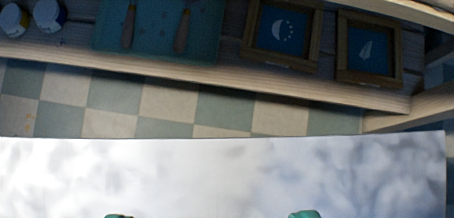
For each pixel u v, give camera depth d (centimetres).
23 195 36.5
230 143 39.2
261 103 111.1
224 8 83.4
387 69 83.9
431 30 119.8
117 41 80.1
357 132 111.7
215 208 38.0
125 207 37.4
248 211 38.2
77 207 36.9
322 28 84.4
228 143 39.2
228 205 38.2
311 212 12.7
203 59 80.8
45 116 105.8
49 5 74.5
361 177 39.6
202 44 81.3
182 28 78.6
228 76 81.0
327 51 83.6
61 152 37.7
